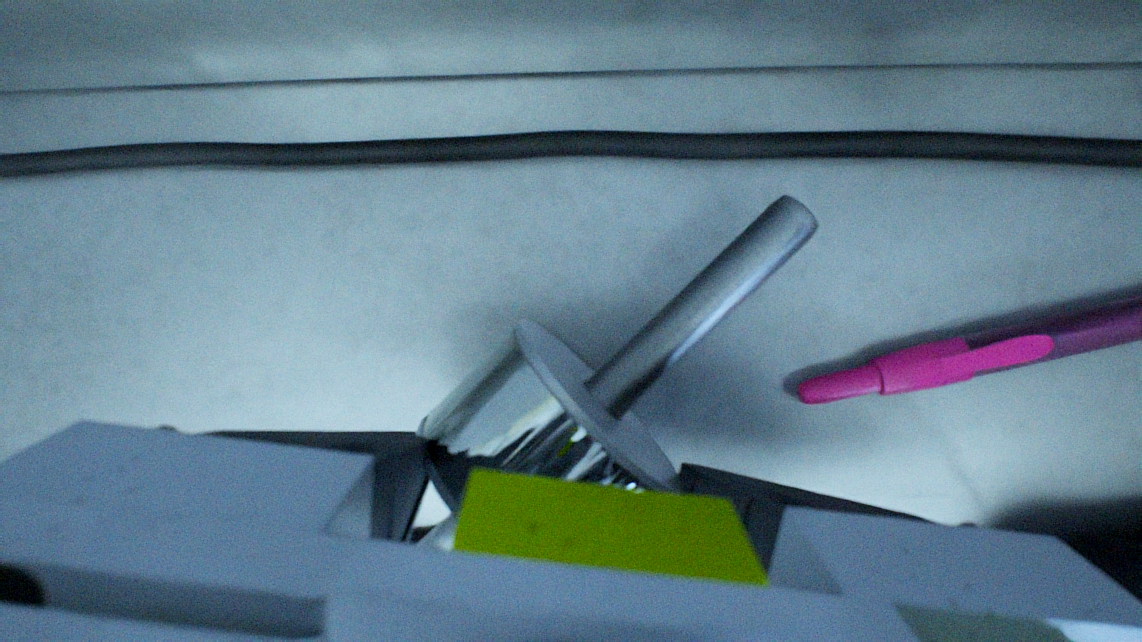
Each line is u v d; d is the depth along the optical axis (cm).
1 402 20.1
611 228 17.3
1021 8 12.8
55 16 14.3
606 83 17.3
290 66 17.2
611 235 17.4
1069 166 15.8
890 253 16.4
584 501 6.3
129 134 19.3
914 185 16.3
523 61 16.5
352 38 15.3
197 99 19.0
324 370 18.5
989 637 7.2
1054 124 15.8
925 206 16.2
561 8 13.5
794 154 16.2
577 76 17.4
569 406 12.1
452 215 18.0
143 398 19.4
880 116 16.4
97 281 19.5
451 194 17.9
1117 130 15.6
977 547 8.6
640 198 17.2
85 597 5.8
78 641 5.1
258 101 18.7
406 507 11.8
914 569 7.8
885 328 16.4
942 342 15.5
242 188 18.8
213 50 16.2
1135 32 13.7
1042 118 15.8
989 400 16.1
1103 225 15.7
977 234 16.1
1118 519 15.7
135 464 7.7
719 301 13.8
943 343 15.4
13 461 7.4
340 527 7.6
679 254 17.1
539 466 12.2
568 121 17.5
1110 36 13.9
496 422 12.6
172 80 18.4
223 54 16.4
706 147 16.3
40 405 19.9
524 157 17.3
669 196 17.1
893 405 16.4
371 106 18.2
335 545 6.6
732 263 13.7
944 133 15.6
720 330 17.0
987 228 16.0
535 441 12.2
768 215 13.8
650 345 14.0
